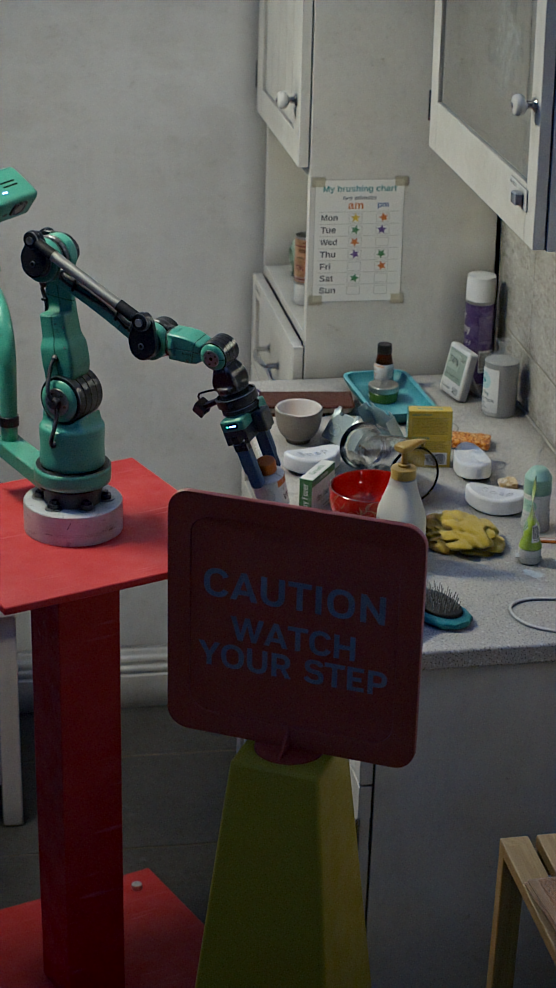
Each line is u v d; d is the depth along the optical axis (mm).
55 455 2997
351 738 2043
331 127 3451
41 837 3297
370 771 2759
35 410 4029
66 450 2990
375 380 3515
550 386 3343
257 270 3998
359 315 3588
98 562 2974
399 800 2783
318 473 3071
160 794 3980
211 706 2085
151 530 3080
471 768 2783
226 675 2066
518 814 2825
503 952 2414
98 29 3767
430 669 2700
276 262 3960
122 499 3071
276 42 3658
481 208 3551
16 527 3077
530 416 3461
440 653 2693
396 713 2015
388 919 2855
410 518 2880
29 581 2911
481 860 2844
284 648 2033
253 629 2037
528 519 2923
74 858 3235
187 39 3802
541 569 2925
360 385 3575
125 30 3776
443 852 2828
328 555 1981
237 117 3876
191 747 4149
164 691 4292
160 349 2874
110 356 4013
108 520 3030
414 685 1997
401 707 2011
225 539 2012
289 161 3889
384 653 1999
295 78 3457
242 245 3974
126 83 3815
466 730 2758
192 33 3800
